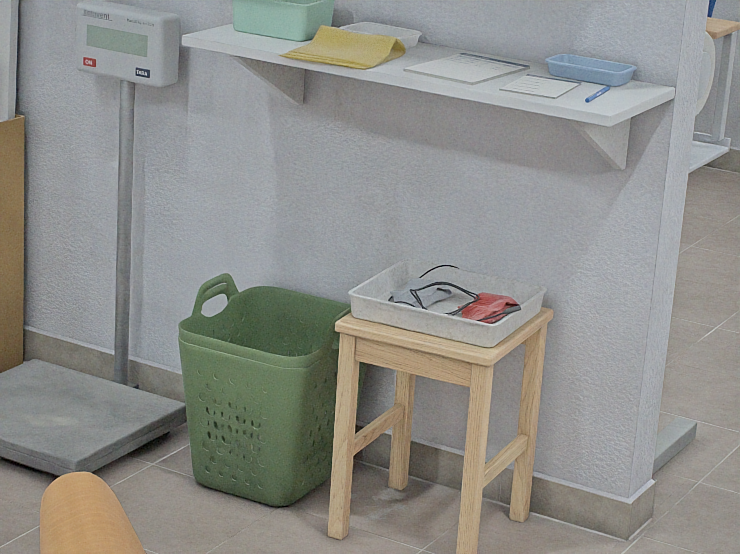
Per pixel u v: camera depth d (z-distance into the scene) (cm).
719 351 486.2
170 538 367.5
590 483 380.7
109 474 393.3
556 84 344.9
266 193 403.4
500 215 376.0
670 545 378.3
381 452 403.6
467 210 379.6
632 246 363.1
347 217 394.5
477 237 379.9
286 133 397.1
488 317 353.2
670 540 380.4
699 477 410.6
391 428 402.0
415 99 379.4
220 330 395.9
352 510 384.3
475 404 349.7
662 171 356.2
